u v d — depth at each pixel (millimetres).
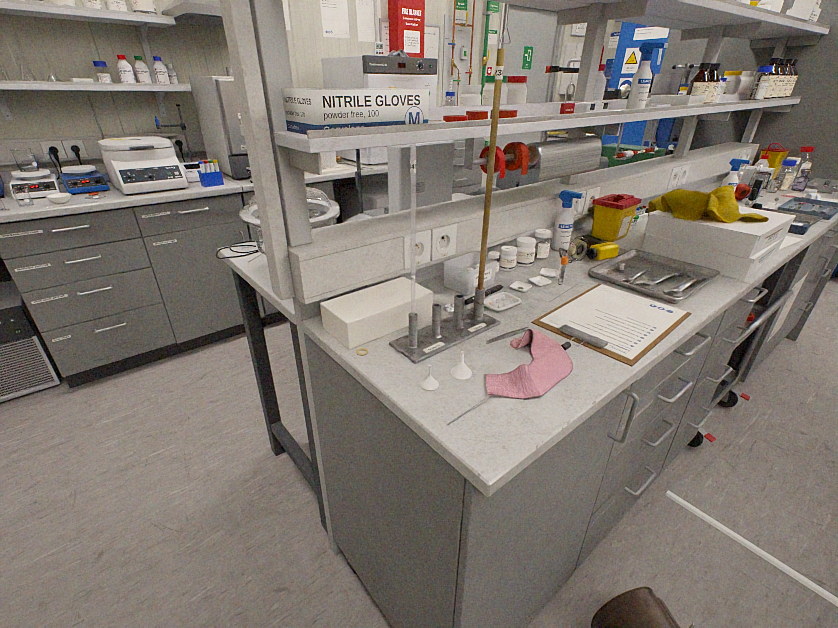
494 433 659
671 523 1518
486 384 757
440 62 3569
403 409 709
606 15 1234
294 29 2779
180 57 2462
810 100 2243
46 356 2097
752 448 1833
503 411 704
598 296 1079
